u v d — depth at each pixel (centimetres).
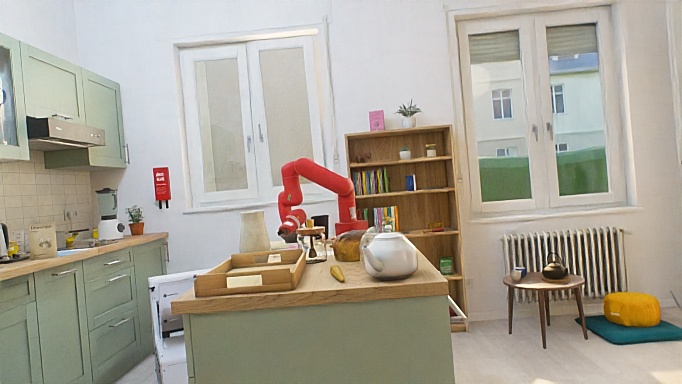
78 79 323.1
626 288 357.5
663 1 361.9
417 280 117.2
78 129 296.2
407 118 349.6
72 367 252.0
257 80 378.1
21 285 219.7
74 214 359.0
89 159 328.3
